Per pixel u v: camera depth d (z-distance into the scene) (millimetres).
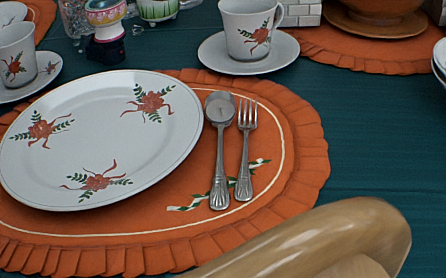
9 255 463
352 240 207
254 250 191
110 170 548
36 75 705
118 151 571
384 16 793
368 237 215
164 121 613
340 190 561
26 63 657
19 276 453
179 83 649
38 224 496
